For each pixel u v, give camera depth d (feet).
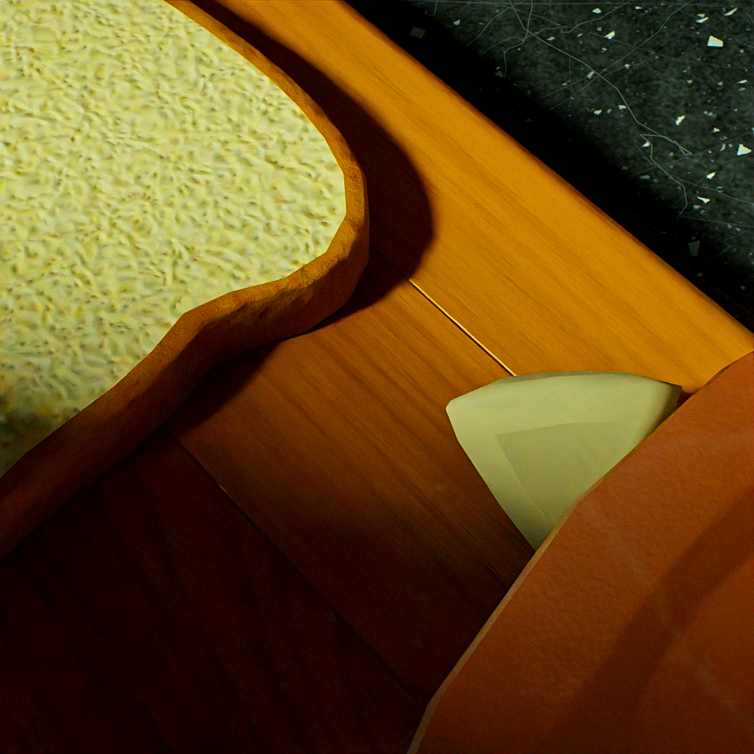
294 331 0.704
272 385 0.694
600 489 0.202
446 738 0.181
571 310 0.721
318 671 0.615
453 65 0.975
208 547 0.646
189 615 0.628
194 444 0.675
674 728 0.187
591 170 0.926
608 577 0.193
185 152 0.717
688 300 0.726
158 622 0.626
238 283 0.674
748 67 0.979
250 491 0.662
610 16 1.004
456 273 0.732
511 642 0.188
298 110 0.734
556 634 0.188
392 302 0.722
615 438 0.596
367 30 0.829
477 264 0.736
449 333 0.712
